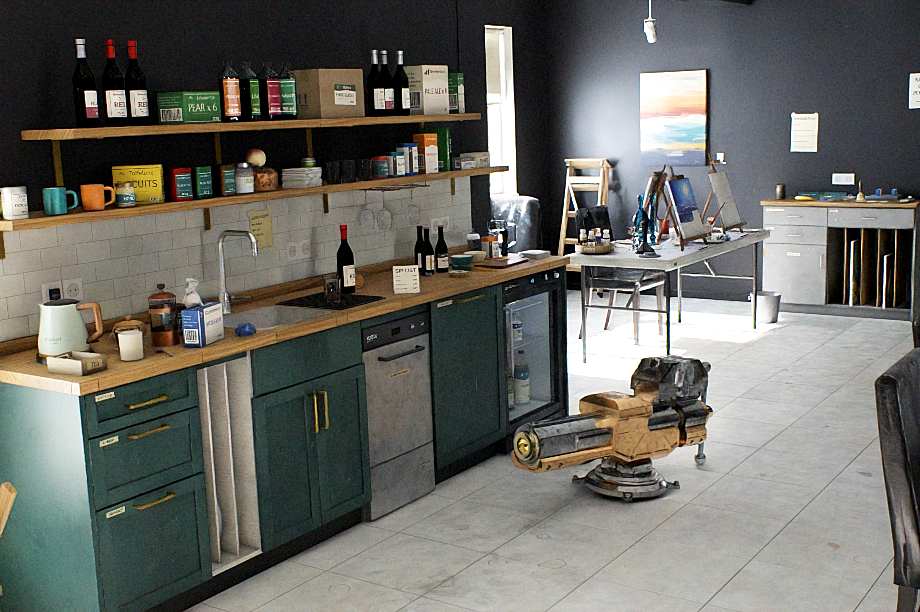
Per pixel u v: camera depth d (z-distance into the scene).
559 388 5.921
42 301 3.955
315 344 4.277
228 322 4.414
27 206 3.621
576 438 4.629
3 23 3.764
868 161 8.756
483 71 6.159
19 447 3.629
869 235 8.668
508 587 3.998
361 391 4.528
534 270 5.556
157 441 3.677
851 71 8.719
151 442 3.657
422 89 5.351
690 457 5.390
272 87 4.496
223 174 4.264
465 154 5.736
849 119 8.786
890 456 2.955
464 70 6.008
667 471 5.197
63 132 3.711
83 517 3.489
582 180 10.037
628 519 4.612
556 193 10.401
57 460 3.519
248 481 4.109
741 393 6.537
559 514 4.698
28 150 3.875
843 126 8.821
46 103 3.921
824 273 8.689
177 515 3.771
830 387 6.597
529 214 9.218
